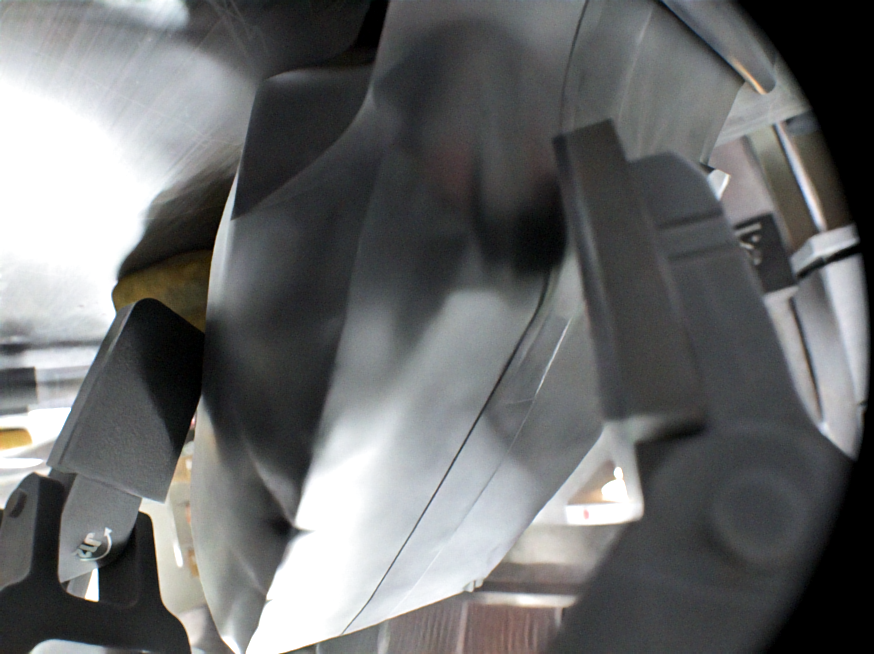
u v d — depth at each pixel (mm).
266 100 78
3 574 61
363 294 54
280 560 79
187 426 93
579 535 2060
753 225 1019
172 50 70
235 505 82
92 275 148
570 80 59
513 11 52
